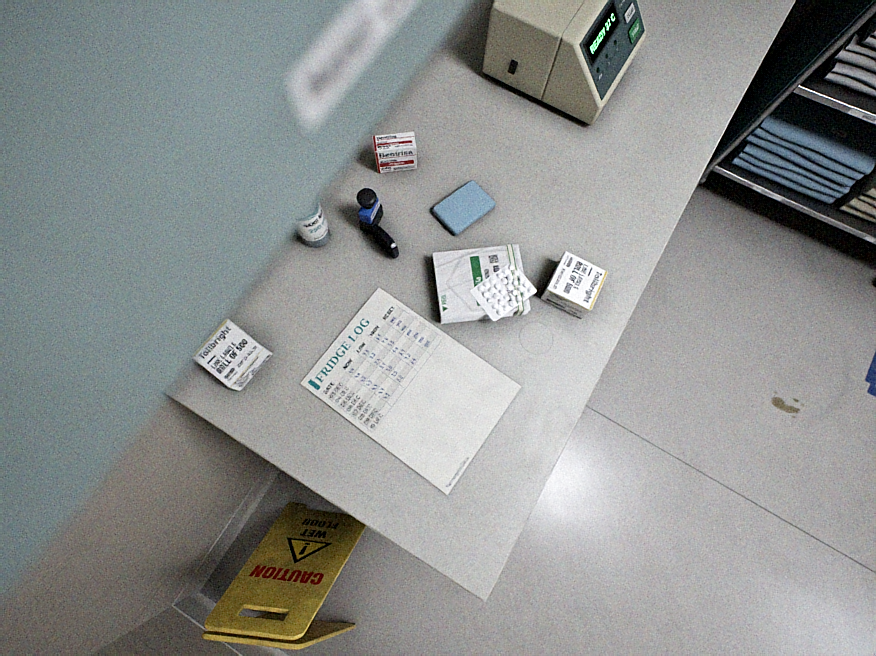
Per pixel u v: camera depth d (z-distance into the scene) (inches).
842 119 58.54
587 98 30.84
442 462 26.56
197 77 4.30
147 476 32.38
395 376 27.85
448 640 55.22
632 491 60.32
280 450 26.67
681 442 62.19
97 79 3.56
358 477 26.35
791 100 59.47
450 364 28.13
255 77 4.92
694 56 35.25
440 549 25.41
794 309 67.83
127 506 32.16
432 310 29.19
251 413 27.21
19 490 5.10
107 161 3.96
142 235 4.69
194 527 45.59
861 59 48.83
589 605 56.57
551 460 26.84
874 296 68.64
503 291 28.13
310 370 27.98
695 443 62.20
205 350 26.40
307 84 5.72
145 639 45.25
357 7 5.81
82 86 3.50
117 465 28.50
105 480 28.25
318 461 26.55
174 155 4.52
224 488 47.34
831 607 57.27
